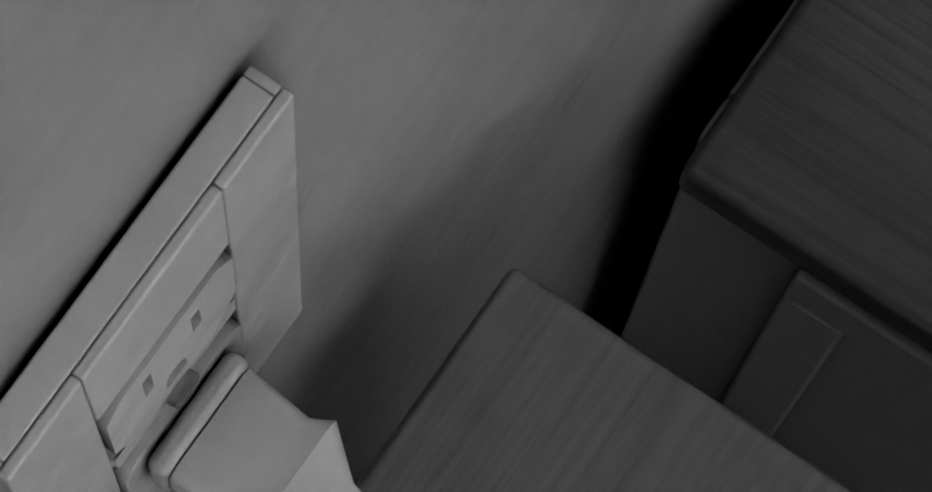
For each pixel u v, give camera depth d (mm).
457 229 693
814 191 870
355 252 581
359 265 596
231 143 395
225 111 396
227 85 400
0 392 392
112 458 442
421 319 735
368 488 557
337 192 524
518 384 561
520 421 560
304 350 600
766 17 1089
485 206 712
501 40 582
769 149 873
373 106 504
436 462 558
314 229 526
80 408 397
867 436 1054
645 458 558
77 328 389
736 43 1044
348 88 475
